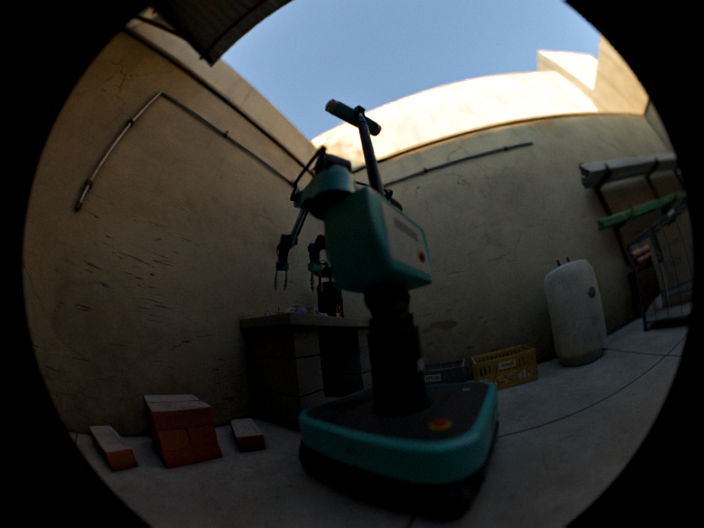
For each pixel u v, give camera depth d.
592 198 1.054
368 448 0.338
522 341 1.189
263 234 1.446
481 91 3.130
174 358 0.670
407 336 0.557
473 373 1.241
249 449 0.550
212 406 0.743
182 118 0.841
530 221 1.357
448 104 3.431
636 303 0.645
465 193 1.687
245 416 0.883
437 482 0.232
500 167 1.572
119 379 0.382
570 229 1.156
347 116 0.984
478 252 1.524
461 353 1.387
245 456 0.500
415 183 1.946
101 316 0.393
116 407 0.308
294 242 1.233
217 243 1.072
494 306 1.365
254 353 1.058
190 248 0.900
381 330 0.571
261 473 0.410
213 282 0.997
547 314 1.140
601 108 1.316
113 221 0.497
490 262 1.460
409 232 0.685
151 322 0.619
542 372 0.889
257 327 1.011
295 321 0.943
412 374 0.520
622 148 0.788
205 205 1.024
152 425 0.340
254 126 1.516
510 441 0.411
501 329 1.295
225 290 1.059
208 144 1.059
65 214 0.240
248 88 1.656
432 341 1.516
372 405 0.564
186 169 0.905
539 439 0.339
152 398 0.432
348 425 0.432
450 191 1.759
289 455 0.562
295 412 0.841
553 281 0.928
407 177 2.006
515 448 0.361
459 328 1.449
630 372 0.271
